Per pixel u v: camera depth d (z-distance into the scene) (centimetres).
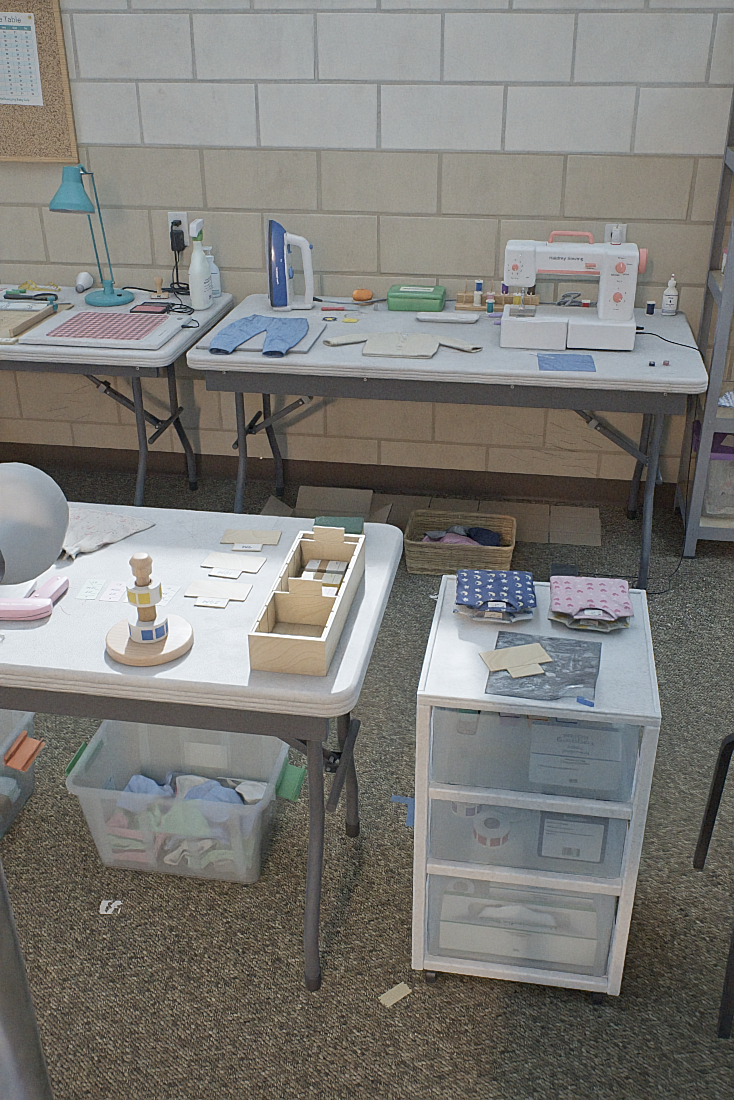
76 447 417.7
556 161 340.8
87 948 209.4
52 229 378.6
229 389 317.2
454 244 358.0
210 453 409.6
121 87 352.3
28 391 410.2
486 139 341.2
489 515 354.7
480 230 354.5
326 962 206.2
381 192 354.1
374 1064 186.4
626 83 327.2
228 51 341.6
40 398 410.7
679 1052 188.3
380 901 220.1
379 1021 194.3
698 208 340.3
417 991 200.1
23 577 26.8
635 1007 196.7
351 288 370.7
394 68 335.9
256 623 164.5
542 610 192.0
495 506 389.9
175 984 201.7
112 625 176.3
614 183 340.8
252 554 198.6
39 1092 29.7
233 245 370.6
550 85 331.0
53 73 352.5
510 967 194.9
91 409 409.3
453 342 315.9
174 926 214.3
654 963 205.7
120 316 339.2
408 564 343.4
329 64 338.4
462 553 337.1
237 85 346.0
